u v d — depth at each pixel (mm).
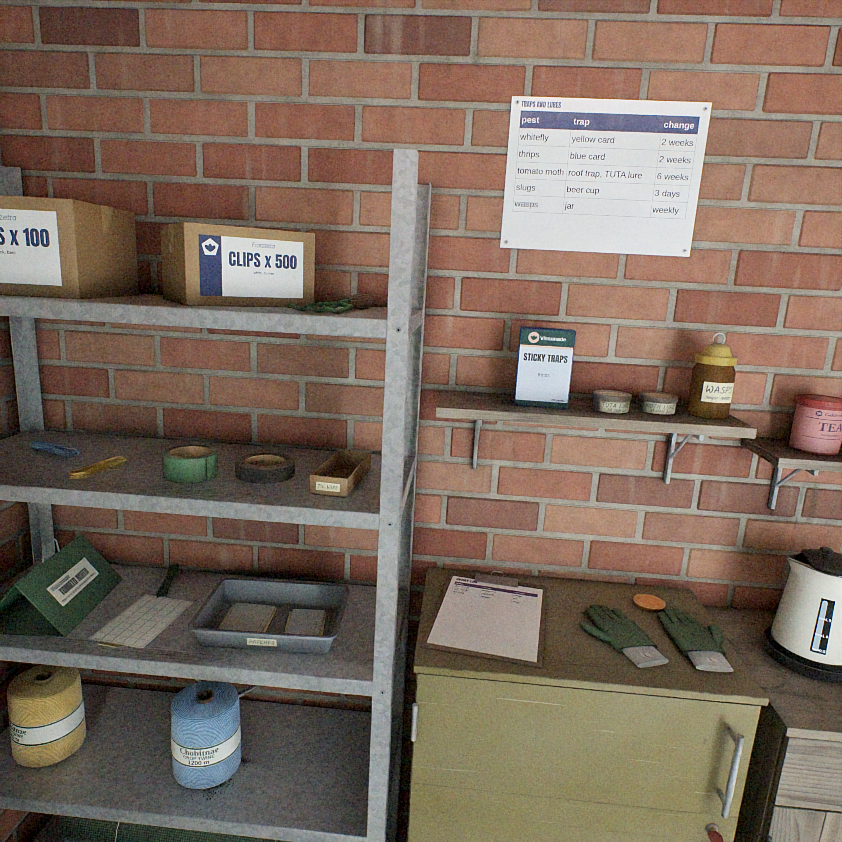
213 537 1575
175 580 1529
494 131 1306
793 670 1255
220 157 1361
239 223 1393
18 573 1564
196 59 1323
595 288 1362
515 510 1491
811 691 1196
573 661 1183
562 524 1492
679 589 1489
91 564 1458
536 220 1337
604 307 1370
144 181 1389
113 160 1382
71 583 1372
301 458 1407
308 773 1426
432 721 1175
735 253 1325
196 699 1375
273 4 1287
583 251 1344
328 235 1380
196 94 1339
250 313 1044
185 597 1453
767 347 1362
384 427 1067
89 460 1316
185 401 1494
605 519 1480
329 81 1310
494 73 1280
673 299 1356
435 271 1383
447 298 1391
